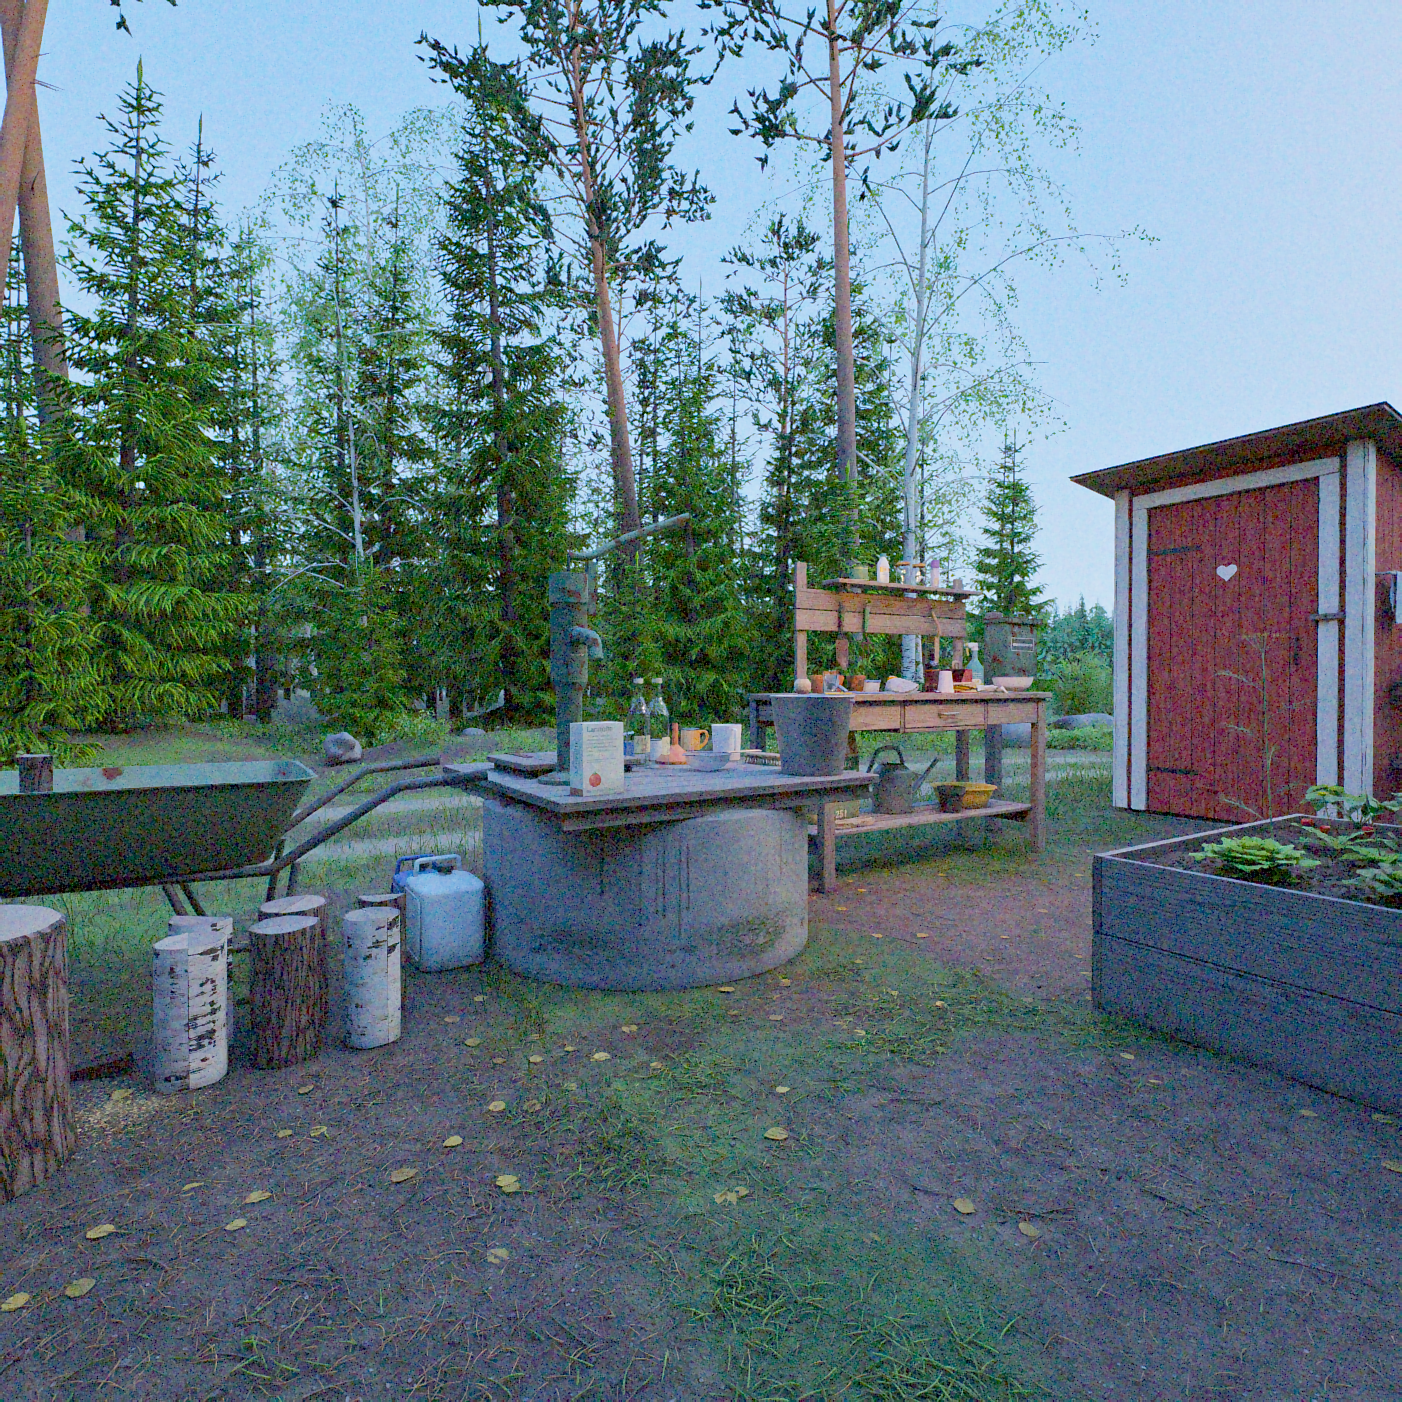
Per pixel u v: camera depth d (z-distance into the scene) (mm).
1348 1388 960
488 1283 1130
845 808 3601
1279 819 2623
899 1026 1991
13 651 6497
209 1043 1697
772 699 2628
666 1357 1002
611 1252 1196
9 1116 1329
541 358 12777
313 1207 1300
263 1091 1680
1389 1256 1180
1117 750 5324
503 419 12695
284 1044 1778
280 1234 1233
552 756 2755
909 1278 1138
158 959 1661
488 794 2569
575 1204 1307
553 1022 1997
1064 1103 1616
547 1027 1975
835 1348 1022
